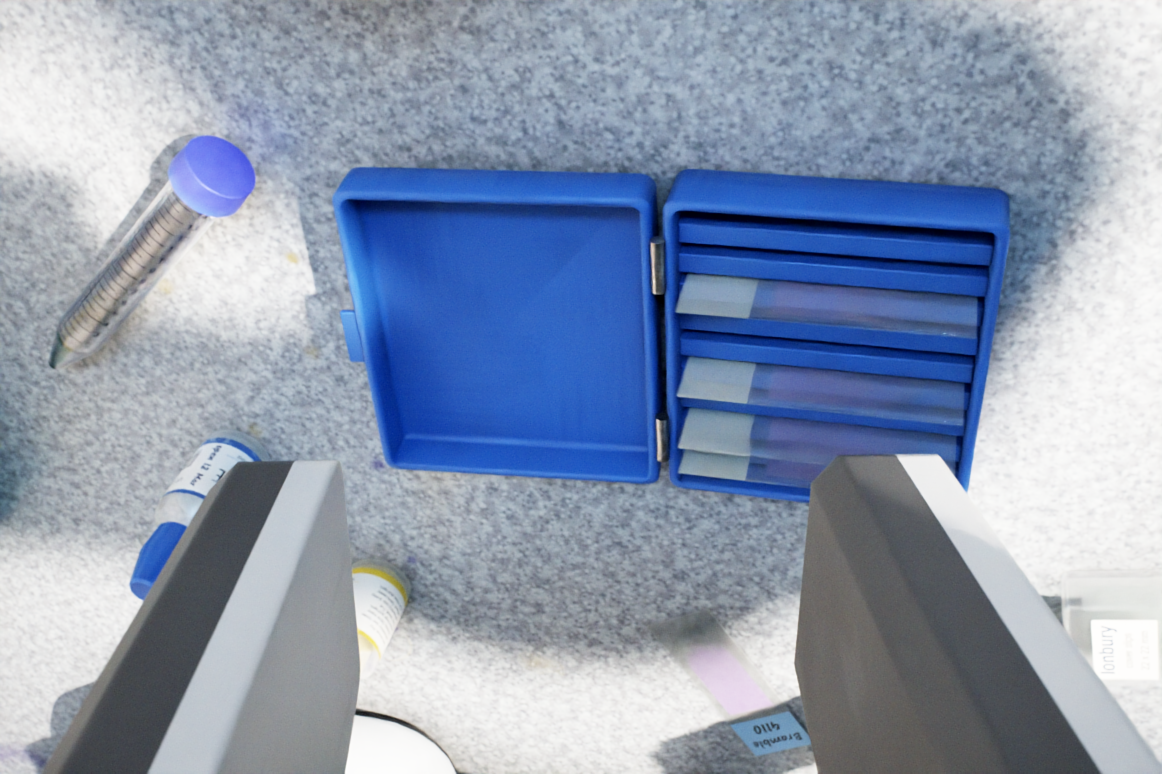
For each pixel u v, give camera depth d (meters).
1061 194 0.328
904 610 0.073
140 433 0.466
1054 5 0.300
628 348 0.382
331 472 0.089
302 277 0.404
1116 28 0.300
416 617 0.493
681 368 0.372
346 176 0.354
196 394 0.447
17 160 0.402
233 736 0.061
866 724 0.077
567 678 0.494
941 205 0.324
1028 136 0.321
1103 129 0.316
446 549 0.465
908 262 0.339
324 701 0.085
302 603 0.078
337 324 0.412
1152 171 0.319
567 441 0.408
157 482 0.480
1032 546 0.401
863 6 0.311
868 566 0.079
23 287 0.435
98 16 0.363
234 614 0.071
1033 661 0.067
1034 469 0.383
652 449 0.387
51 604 0.545
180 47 0.363
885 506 0.084
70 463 0.485
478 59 0.344
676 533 0.433
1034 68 0.311
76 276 0.426
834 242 0.335
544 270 0.369
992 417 0.375
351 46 0.350
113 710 0.063
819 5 0.313
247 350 0.428
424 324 0.388
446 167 0.366
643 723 0.500
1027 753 0.060
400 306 0.385
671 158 0.348
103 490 0.490
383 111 0.360
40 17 0.368
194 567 0.076
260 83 0.364
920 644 0.070
